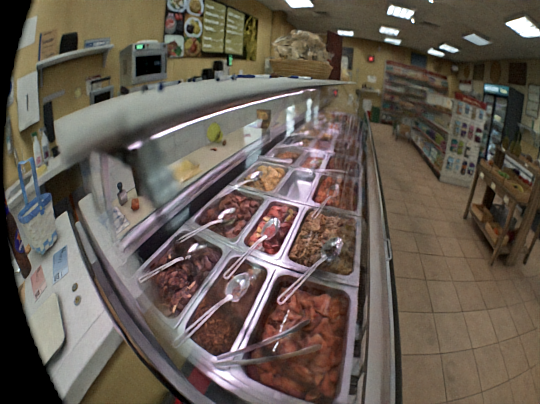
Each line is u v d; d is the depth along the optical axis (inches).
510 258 54.00
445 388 26.39
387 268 28.37
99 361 3.83
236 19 130.71
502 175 63.01
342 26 235.48
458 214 92.97
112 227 13.19
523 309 34.66
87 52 29.38
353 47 292.07
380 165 146.49
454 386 25.89
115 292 12.38
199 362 11.56
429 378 29.93
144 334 11.23
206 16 99.05
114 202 21.16
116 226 16.98
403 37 222.71
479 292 48.31
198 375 13.20
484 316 39.77
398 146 199.06
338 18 202.77
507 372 21.06
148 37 62.87
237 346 14.07
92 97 32.21
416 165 155.01
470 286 51.56
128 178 49.26
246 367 13.68
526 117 103.28
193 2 84.83
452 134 117.58
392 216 90.45
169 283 17.15
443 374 29.68
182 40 85.71
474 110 108.03
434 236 77.50
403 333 42.07
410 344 38.97
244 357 13.84
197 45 98.76
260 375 13.24
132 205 20.56
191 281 19.35
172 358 13.42
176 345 12.01
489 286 49.17
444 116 152.38
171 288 17.35
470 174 118.75
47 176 13.83
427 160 160.66
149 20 60.17
